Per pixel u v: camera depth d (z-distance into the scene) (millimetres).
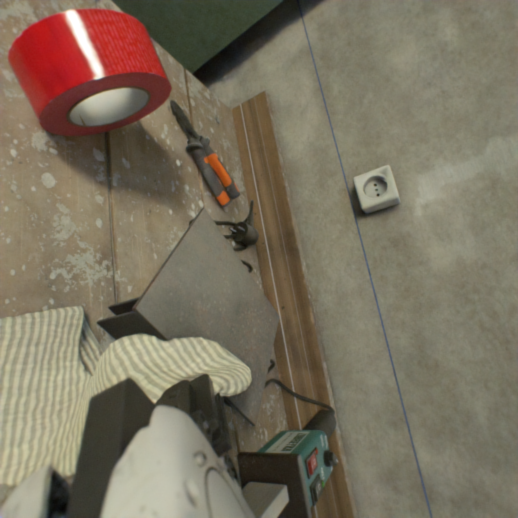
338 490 502
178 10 592
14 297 248
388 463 498
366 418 522
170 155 472
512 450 425
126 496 59
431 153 519
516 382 432
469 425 452
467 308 470
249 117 681
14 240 259
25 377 232
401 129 548
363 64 597
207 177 513
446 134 511
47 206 290
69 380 256
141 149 420
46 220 286
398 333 513
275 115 684
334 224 589
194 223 256
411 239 520
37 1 340
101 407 89
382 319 528
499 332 447
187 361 205
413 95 544
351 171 584
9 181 267
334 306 571
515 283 445
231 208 591
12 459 210
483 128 486
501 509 424
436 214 505
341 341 558
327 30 644
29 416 228
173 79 534
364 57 597
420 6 556
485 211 472
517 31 479
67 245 297
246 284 302
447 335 478
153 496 58
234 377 182
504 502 423
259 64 722
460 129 502
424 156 524
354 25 615
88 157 343
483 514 433
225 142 642
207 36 654
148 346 201
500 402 438
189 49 672
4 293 243
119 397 90
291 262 591
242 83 741
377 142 566
